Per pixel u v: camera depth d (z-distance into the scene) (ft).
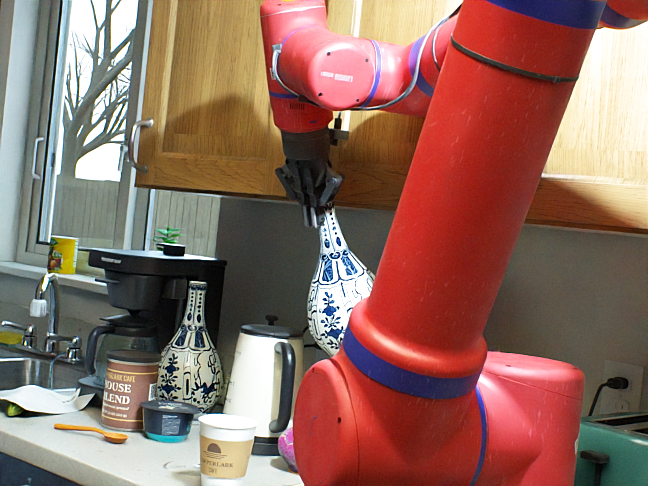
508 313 6.198
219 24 6.381
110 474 5.285
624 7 3.451
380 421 3.611
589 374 5.836
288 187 5.498
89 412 6.693
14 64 9.964
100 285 8.645
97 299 8.820
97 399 6.823
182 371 6.548
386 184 5.461
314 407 3.823
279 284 7.439
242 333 6.170
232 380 6.157
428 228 3.383
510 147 3.226
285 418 5.846
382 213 6.862
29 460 5.757
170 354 6.621
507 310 6.204
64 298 9.129
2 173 9.976
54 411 6.544
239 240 7.731
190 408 6.176
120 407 6.237
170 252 7.319
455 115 3.248
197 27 6.513
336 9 5.755
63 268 9.212
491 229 3.351
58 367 8.359
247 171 6.148
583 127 4.739
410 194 3.438
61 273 9.208
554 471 3.920
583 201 4.715
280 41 4.953
